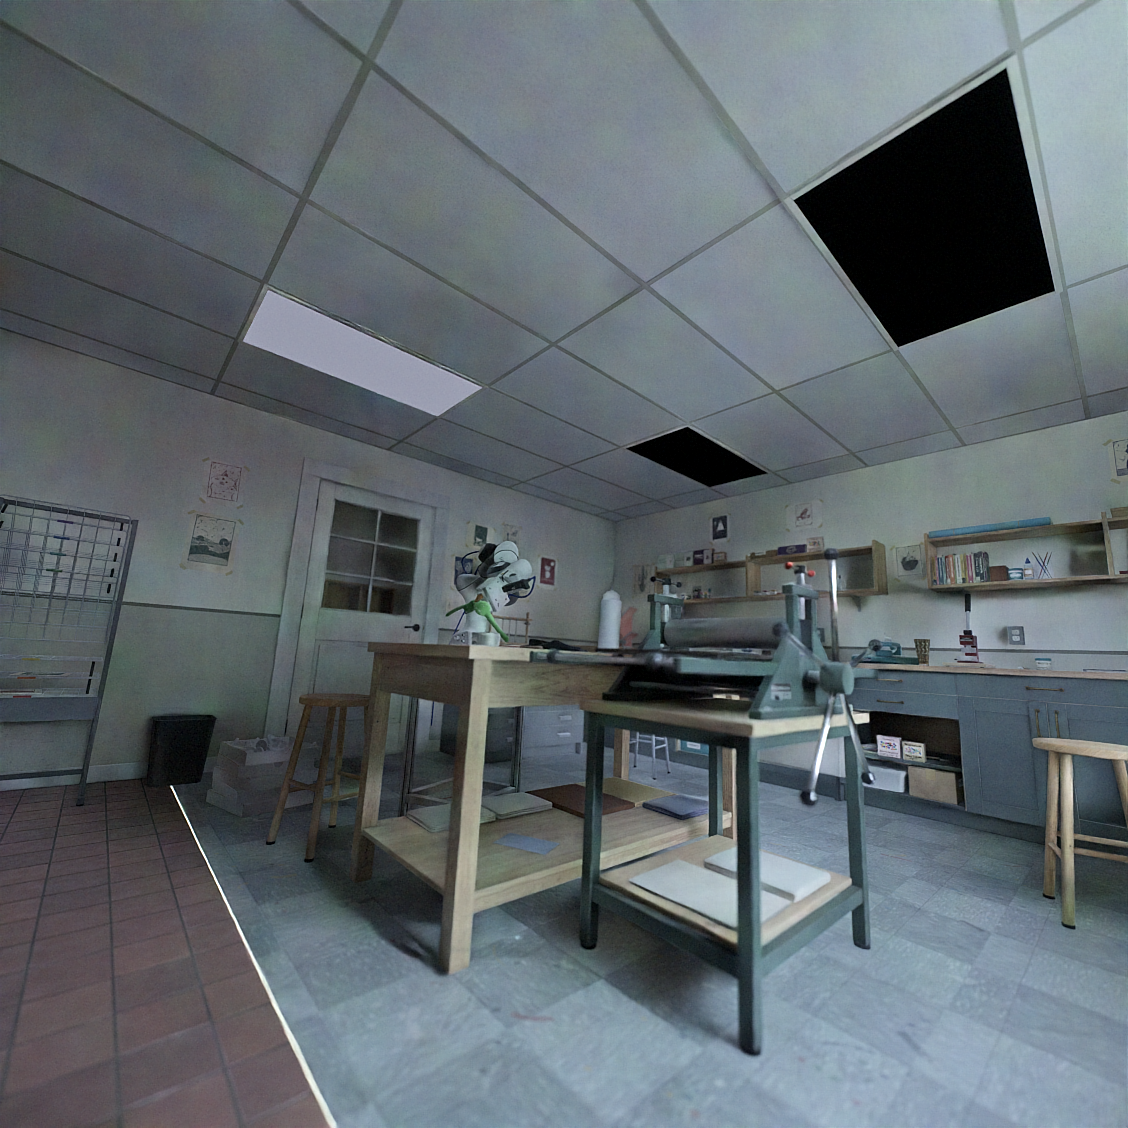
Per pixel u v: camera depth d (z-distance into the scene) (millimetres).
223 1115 893
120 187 1870
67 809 2395
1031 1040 1182
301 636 3645
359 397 3350
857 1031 1183
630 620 5322
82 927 1441
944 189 1707
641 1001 1249
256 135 1653
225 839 2131
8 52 1451
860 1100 992
